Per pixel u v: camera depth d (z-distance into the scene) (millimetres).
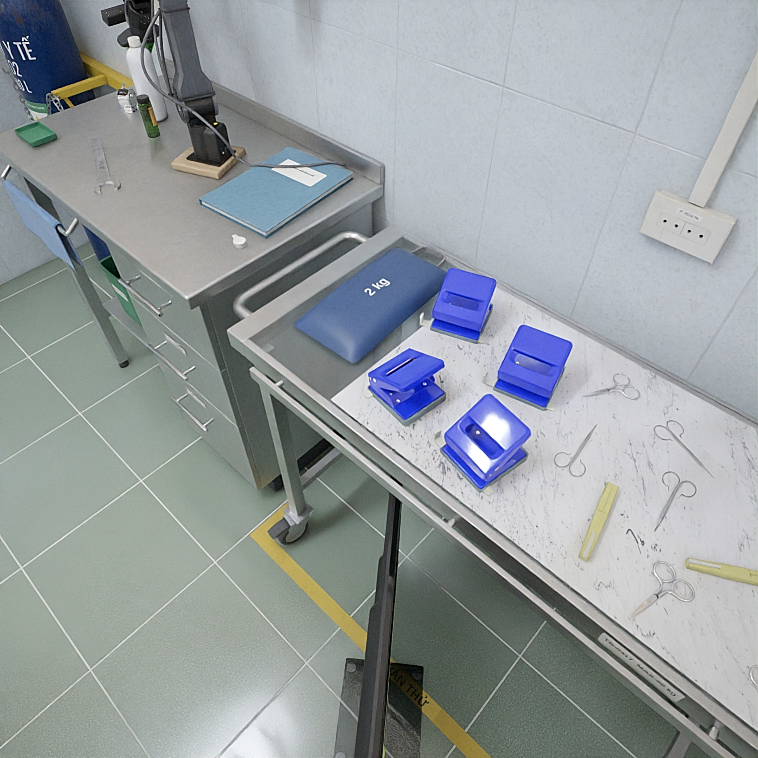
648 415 965
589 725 1421
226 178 1381
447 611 1601
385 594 1029
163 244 1213
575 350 1062
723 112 800
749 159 810
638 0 795
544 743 1397
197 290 1119
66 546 1728
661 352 1093
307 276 1369
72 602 1620
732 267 911
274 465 1728
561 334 1089
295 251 1291
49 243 1538
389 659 1462
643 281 1035
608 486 863
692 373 1072
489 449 900
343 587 1645
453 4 989
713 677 706
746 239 873
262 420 1553
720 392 1053
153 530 1760
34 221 1534
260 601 1620
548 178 1051
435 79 1101
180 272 1153
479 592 1635
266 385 1041
